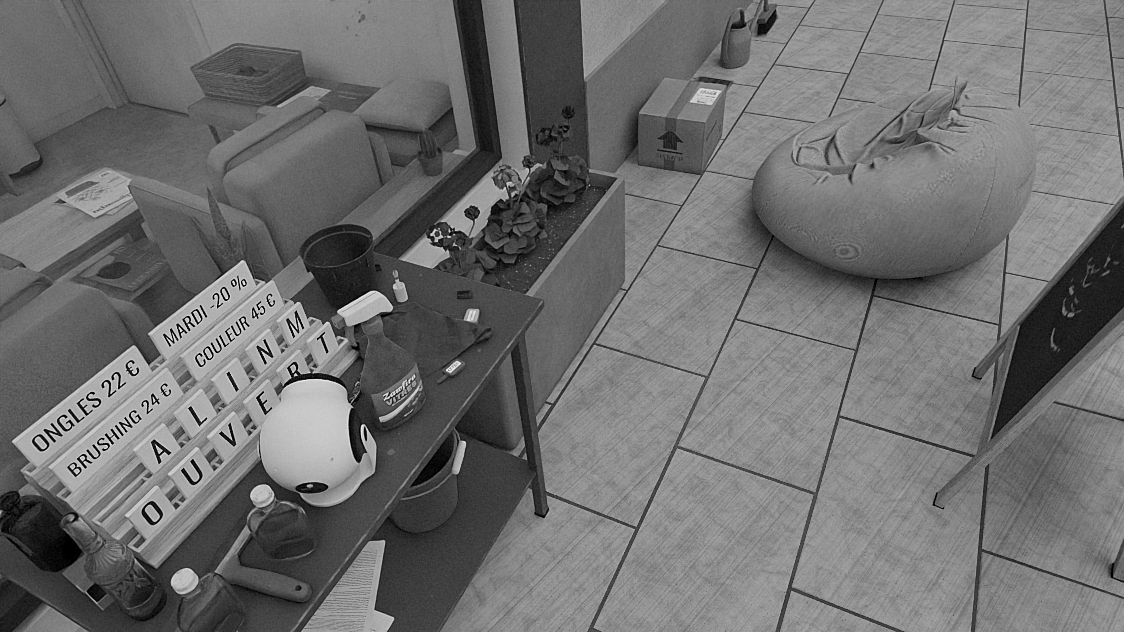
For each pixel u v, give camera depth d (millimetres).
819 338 2432
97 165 3707
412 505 1639
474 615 1801
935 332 2417
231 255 1823
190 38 3655
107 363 1805
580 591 1829
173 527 1131
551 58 2490
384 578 1662
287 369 1283
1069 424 2105
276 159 2166
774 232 2644
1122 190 2937
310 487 1089
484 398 2035
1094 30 4086
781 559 1856
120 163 3706
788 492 2002
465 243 1803
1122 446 2037
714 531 1928
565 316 2249
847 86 3785
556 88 2582
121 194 2591
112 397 1189
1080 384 2210
